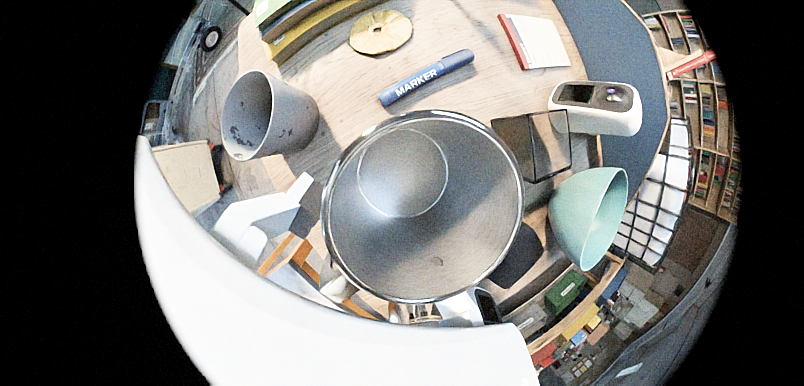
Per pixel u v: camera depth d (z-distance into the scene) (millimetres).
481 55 202
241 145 95
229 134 78
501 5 184
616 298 814
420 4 162
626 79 166
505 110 230
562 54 222
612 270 1104
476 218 107
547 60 217
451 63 179
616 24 109
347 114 182
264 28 75
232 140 83
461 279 79
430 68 177
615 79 192
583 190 193
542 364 736
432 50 186
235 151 84
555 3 193
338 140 187
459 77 204
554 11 203
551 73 234
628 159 243
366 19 149
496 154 70
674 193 381
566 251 215
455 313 82
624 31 104
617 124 134
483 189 103
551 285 1514
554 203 256
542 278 1726
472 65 203
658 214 534
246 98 89
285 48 119
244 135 101
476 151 87
